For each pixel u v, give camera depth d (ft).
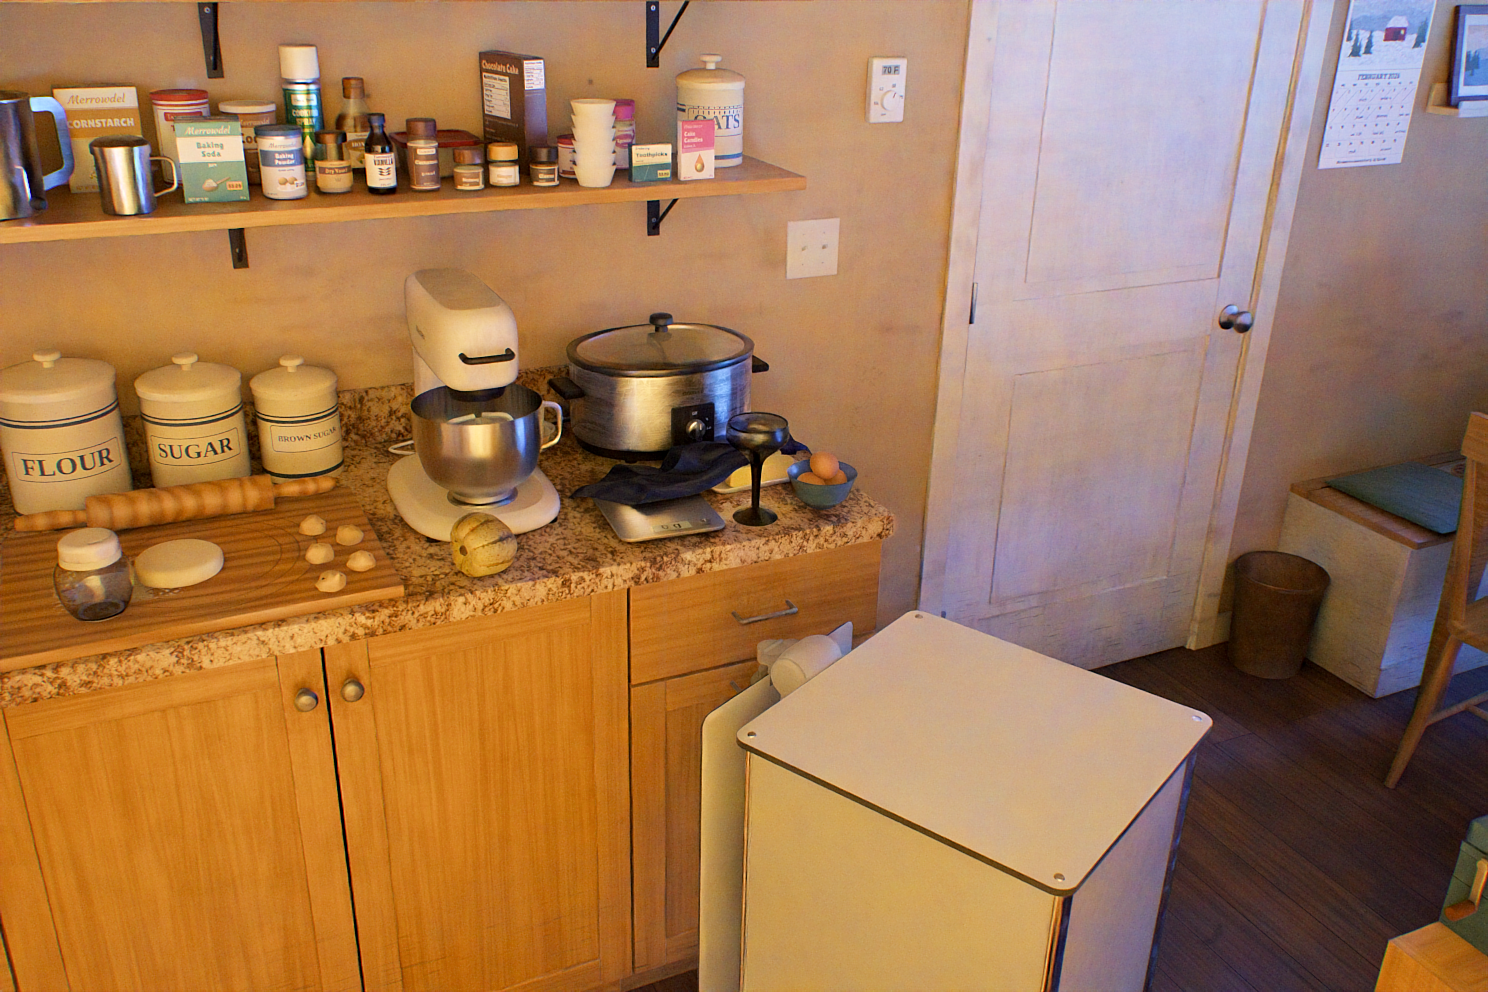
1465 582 9.145
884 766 5.135
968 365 9.511
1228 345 10.576
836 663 5.841
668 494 6.880
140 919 6.074
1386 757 10.290
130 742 5.733
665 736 7.003
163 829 5.954
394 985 6.819
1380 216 10.764
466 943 6.949
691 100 7.330
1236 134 9.830
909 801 4.934
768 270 8.505
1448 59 10.427
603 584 6.352
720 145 7.411
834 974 5.445
